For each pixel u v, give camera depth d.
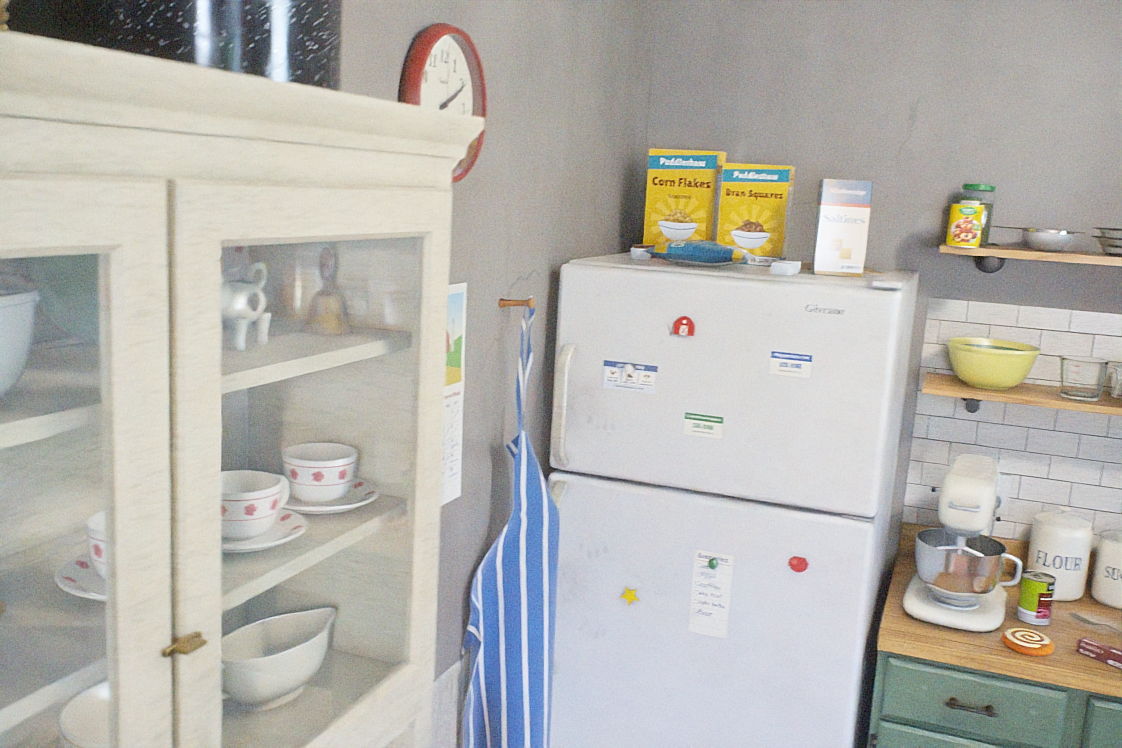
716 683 2.485
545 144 2.391
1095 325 2.743
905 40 2.806
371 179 1.156
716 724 2.500
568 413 2.518
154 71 0.799
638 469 2.475
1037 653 2.349
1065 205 2.729
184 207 0.861
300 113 0.993
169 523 0.889
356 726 1.228
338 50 1.106
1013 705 2.352
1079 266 2.738
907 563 2.911
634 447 2.471
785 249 2.709
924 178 2.840
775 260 2.684
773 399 2.336
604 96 2.716
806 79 2.911
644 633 2.532
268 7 1.007
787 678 2.421
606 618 2.562
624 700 2.578
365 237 1.130
